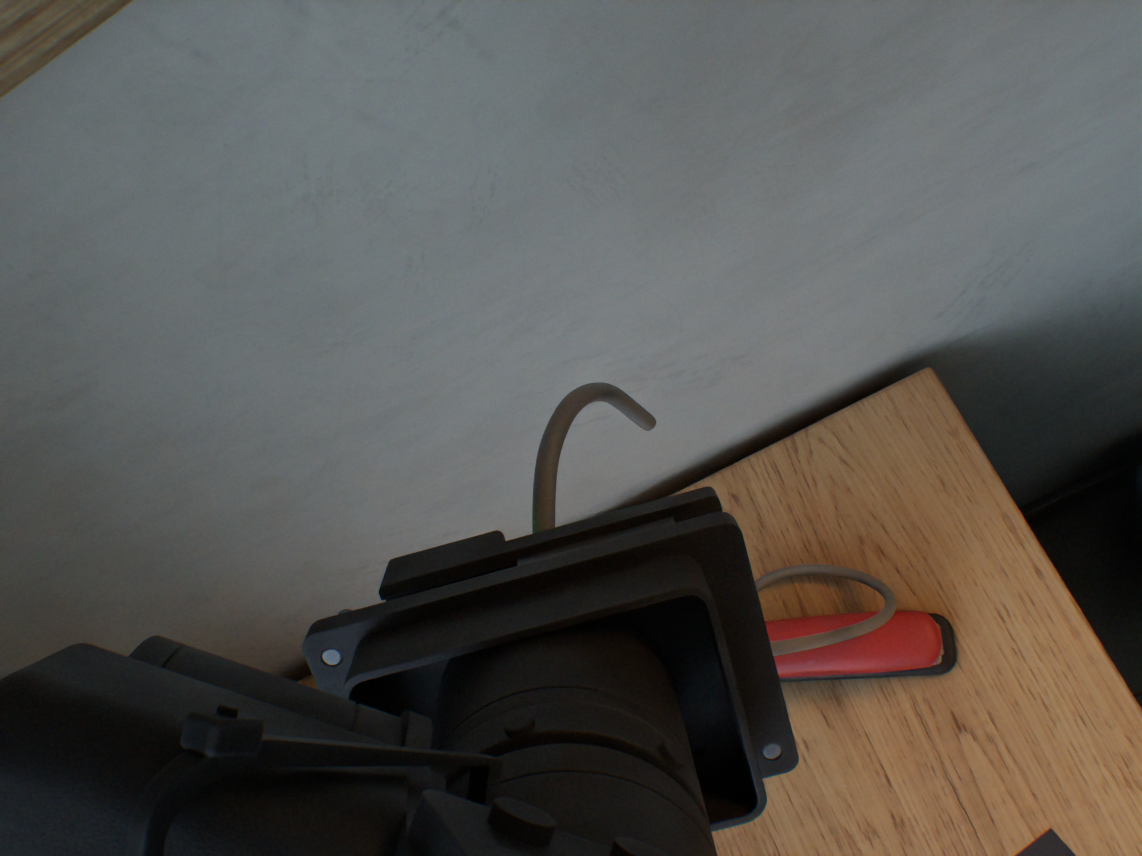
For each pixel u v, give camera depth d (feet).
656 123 1.193
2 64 0.769
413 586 0.796
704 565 0.738
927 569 2.060
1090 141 1.632
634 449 2.120
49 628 1.849
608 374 1.752
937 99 1.363
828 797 2.013
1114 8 1.324
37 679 0.377
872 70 1.254
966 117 1.431
